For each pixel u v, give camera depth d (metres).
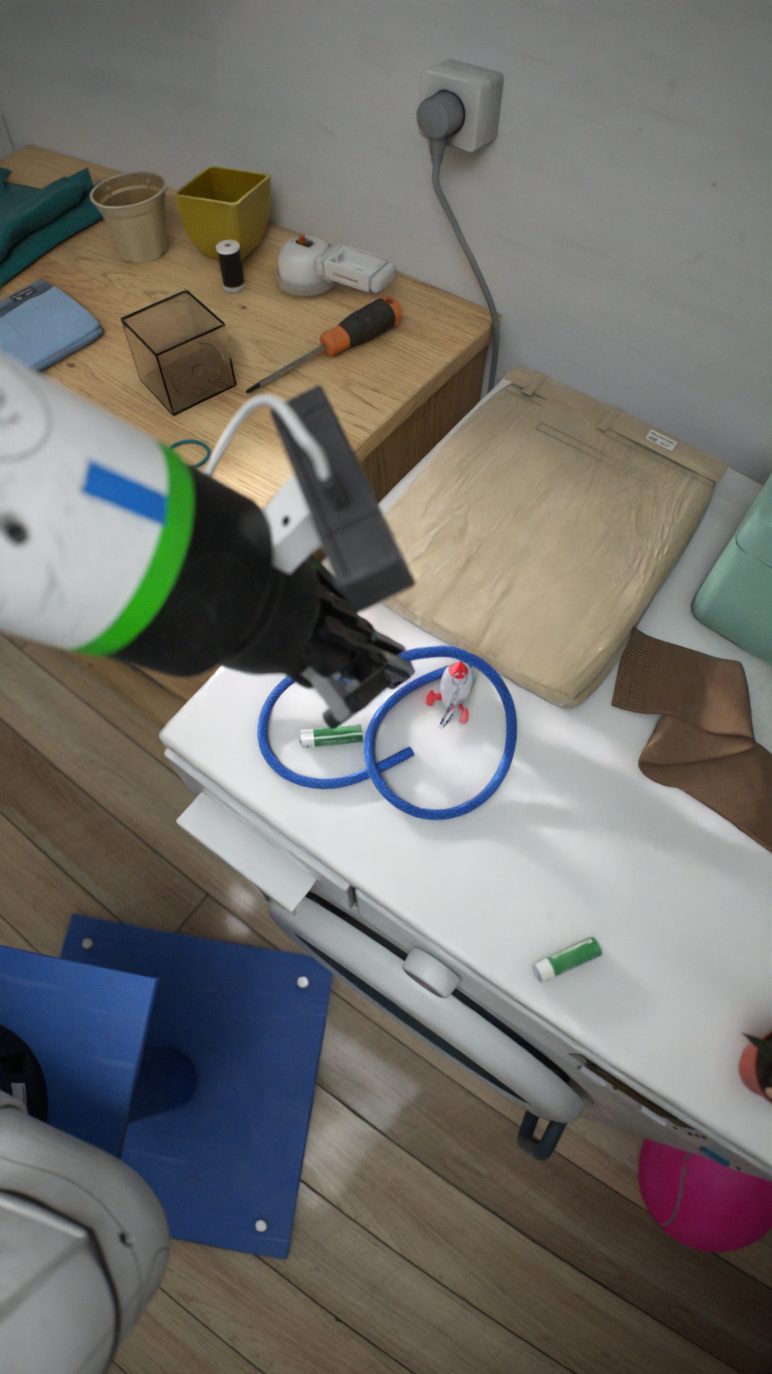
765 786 0.554
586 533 0.641
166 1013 1.220
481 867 0.526
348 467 0.325
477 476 0.668
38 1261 0.286
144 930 1.287
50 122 0.959
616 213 0.625
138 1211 0.368
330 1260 1.051
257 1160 1.112
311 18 0.630
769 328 0.619
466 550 0.627
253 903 1.331
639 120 0.546
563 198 0.644
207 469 0.371
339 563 0.305
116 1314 0.306
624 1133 1.150
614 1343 0.988
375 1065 1.202
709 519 0.691
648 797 0.554
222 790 0.576
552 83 0.562
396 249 0.809
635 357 0.734
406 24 0.587
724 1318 1.001
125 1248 0.339
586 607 0.603
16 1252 0.284
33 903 1.315
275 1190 1.090
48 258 0.844
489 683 0.598
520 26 0.536
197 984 1.246
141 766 1.454
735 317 0.632
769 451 0.717
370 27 0.607
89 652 0.305
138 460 0.274
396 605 0.611
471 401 0.891
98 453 0.257
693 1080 0.456
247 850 0.598
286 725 0.577
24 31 0.838
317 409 0.347
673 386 0.732
